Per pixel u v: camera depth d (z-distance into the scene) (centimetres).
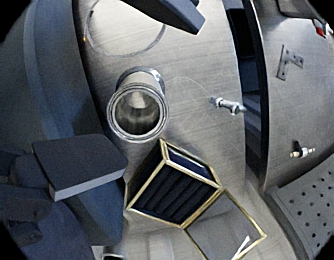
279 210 28.9
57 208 11.5
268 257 24.3
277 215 29.4
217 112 26.5
